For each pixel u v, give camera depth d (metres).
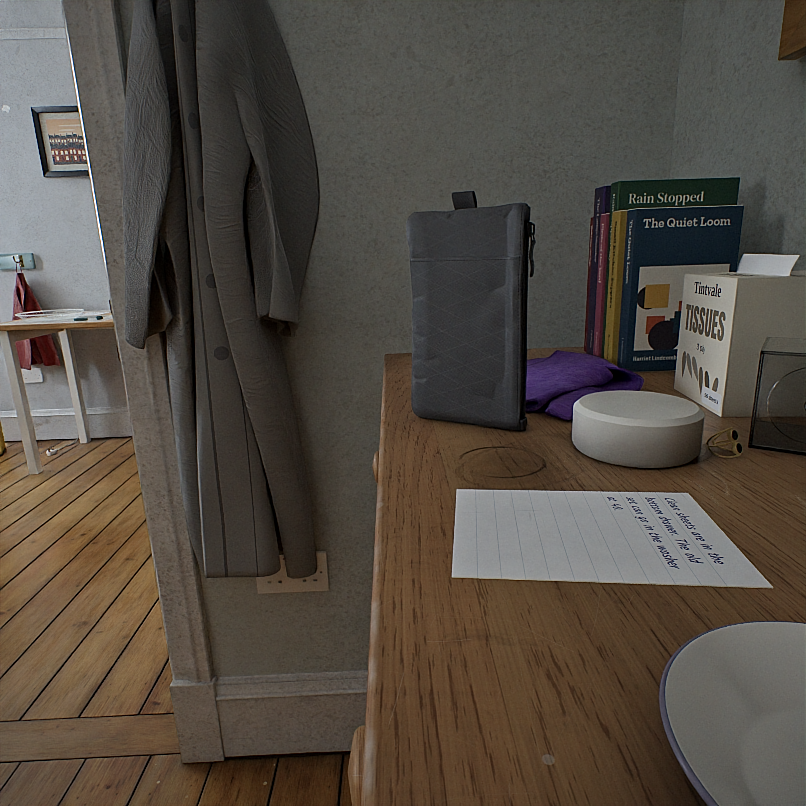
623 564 0.280
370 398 1.061
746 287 0.483
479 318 0.480
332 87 0.923
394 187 0.966
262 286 0.886
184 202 0.864
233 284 0.864
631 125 0.951
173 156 0.838
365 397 1.060
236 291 0.868
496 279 0.465
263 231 0.877
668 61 0.928
